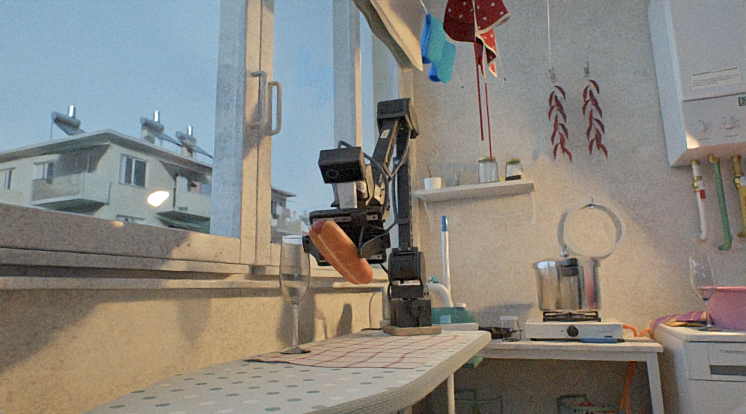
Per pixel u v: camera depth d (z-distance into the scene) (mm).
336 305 1314
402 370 641
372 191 786
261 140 1032
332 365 692
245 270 932
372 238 678
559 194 1990
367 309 1523
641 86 1931
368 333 1203
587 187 1951
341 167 695
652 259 1820
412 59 1276
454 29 1232
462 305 1283
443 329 1261
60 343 579
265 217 1021
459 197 2115
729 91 1554
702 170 1802
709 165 1796
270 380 589
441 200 2177
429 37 1587
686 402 1292
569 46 2069
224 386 557
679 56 1626
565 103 2038
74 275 635
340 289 1347
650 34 1935
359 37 1668
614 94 1967
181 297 774
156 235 734
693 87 1594
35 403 545
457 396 2020
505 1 2215
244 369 678
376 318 1591
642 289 1817
